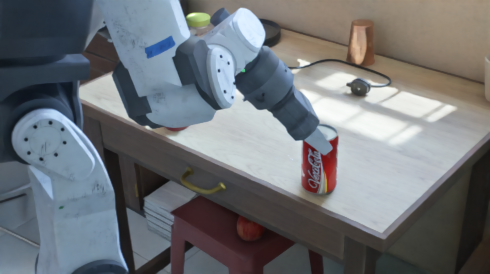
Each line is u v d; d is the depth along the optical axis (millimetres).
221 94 831
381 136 1429
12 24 883
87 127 2366
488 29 1587
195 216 1704
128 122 1512
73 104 1055
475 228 1758
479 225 1749
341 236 1250
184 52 786
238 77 1115
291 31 1952
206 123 1498
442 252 1954
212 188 1412
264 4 2012
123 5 757
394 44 1772
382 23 1770
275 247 1624
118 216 1804
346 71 1710
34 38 911
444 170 1311
